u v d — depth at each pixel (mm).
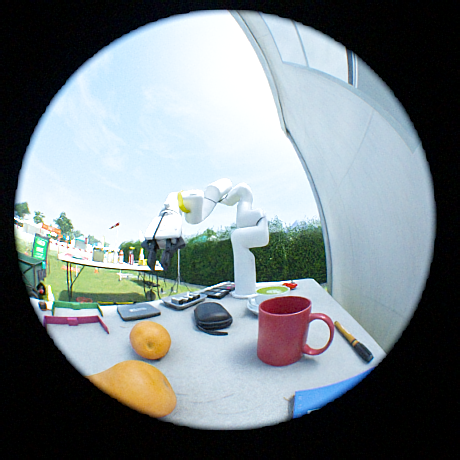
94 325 91
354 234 316
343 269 404
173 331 185
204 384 56
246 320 252
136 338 87
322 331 123
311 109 346
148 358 76
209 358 112
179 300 344
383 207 142
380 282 130
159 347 93
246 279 477
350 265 340
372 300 141
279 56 209
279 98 670
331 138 320
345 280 367
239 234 543
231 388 50
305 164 815
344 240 409
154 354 82
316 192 733
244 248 529
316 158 566
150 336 99
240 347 142
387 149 76
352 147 213
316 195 730
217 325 212
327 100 200
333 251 555
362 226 257
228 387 52
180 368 80
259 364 91
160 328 121
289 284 466
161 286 3113
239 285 480
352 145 209
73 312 77
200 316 225
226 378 69
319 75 134
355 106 104
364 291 200
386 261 123
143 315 211
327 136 343
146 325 112
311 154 619
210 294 469
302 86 275
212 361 105
